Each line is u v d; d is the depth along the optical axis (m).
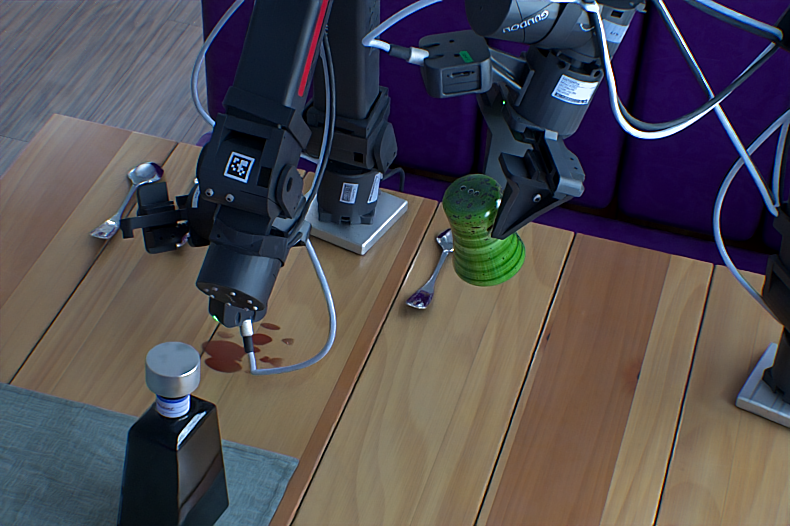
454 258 1.363
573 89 1.245
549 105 1.253
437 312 1.663
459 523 1.451
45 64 3.335
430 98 2.251
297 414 1.538
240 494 1.456
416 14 2.161
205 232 1.545
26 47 3.377
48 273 1.663
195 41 3.442
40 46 3.384
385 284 1.690
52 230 1.716
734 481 1.515
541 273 1.723
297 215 1.497
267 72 1.406
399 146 2.326
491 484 1.489
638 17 2.078
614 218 2.418
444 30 2.166
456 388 1.581
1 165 3.070
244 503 1.448
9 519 1.412
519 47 2.151
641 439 1.547
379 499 1.465
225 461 1.485
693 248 2.266
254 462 1.486
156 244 1.544
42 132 1.845
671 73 2.113
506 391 1.583
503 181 1.350
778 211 1.479
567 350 1.634
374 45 1.227
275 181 1.409
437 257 1.730
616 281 1.722
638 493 1.494
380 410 1.550
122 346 1.590
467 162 2.320
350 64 1.584
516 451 1.523
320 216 1.736
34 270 1.665
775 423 1.577
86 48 3.391
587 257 1.749
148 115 3.227
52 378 1.550
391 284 1.691
